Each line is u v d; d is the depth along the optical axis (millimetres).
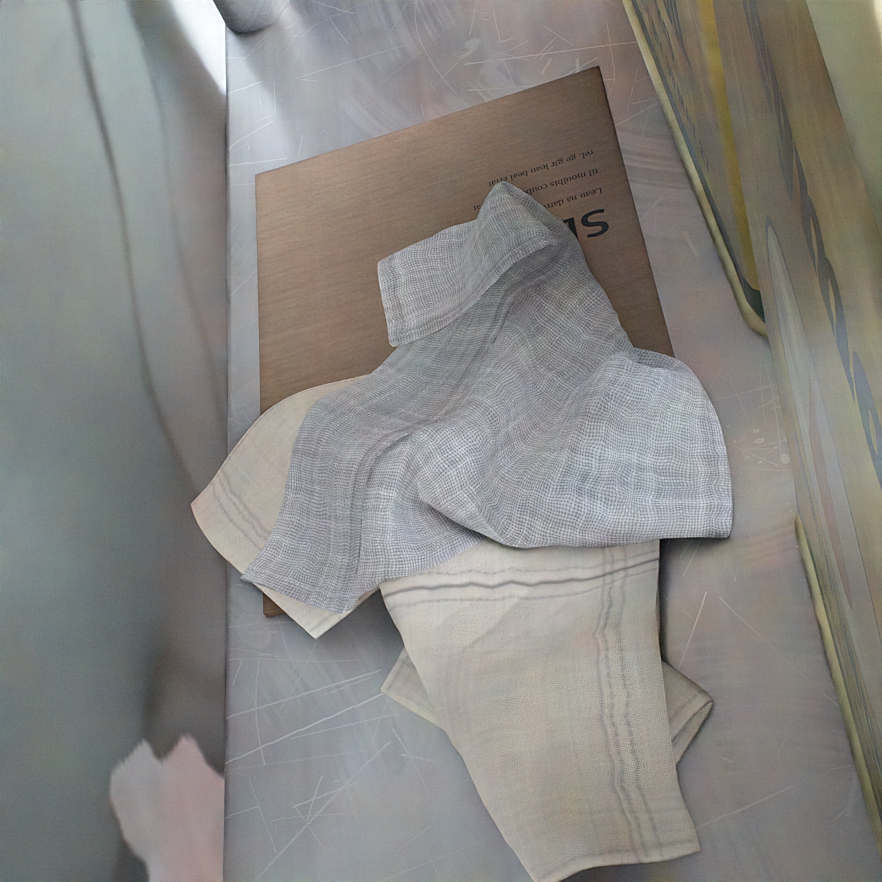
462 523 469
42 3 578
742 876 395
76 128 576
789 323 241
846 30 85
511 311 516
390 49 668
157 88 692
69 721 440
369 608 485
